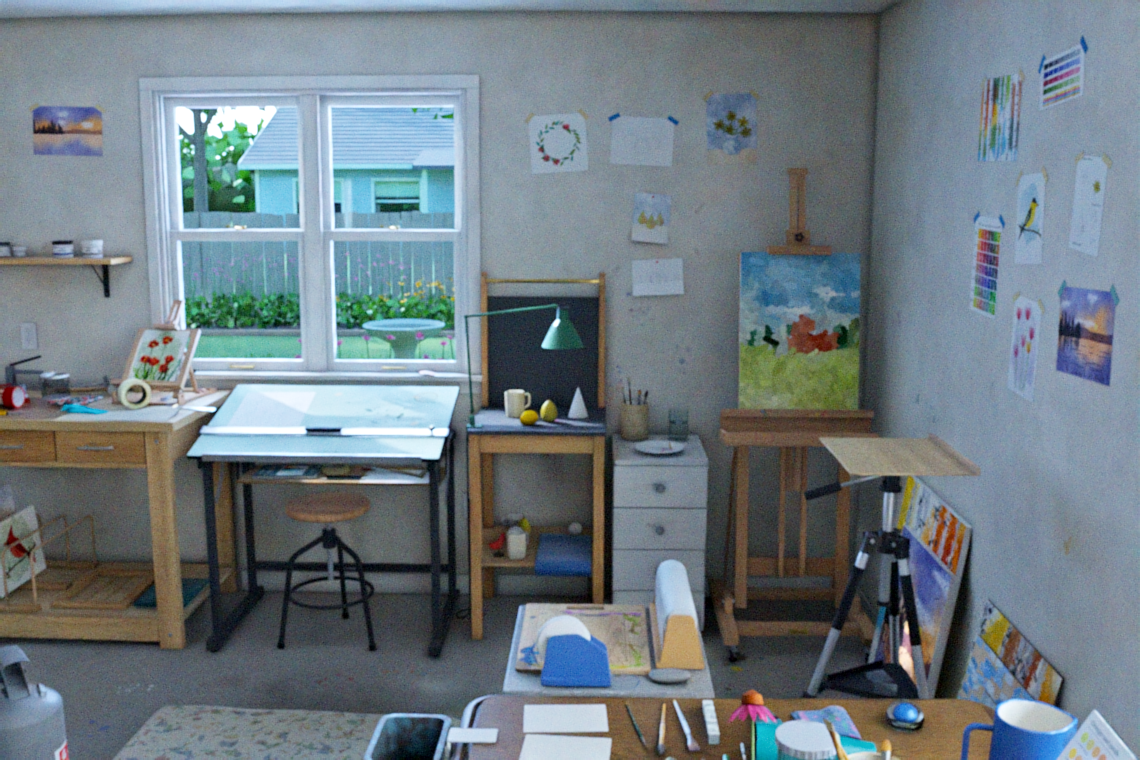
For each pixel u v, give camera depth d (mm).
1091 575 2336
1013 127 2807
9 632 4024
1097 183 2320
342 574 4274
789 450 4113
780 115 4264
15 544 4111
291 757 3247
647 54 4238
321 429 3972
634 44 4232
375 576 4614
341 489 4564
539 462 4523
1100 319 2306
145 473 4573
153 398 4270
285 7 4113
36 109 4327
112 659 3921
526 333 4405
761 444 3966
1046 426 2592
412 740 1969
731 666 3911
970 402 3139
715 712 1975
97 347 4487
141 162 4354
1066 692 2451
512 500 4554
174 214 4458
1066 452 2476
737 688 3734
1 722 2214
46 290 4451
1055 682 2491
